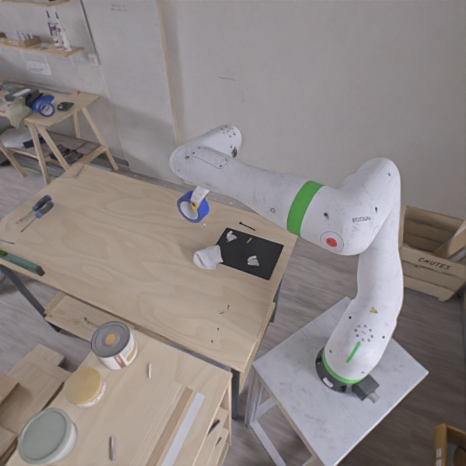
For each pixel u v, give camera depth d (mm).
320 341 1055
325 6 1639
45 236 1385
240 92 2166
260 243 1349
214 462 1194
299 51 1839
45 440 653
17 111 2345
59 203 1540
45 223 1443
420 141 1902
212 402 770
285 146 2312
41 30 2483
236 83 2133
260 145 2394
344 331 829
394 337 1936
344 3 1598
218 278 1228
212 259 1246
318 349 1036
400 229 2074
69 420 679
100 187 1627
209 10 1884
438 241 2323
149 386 796
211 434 997
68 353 1870
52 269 1259
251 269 1253
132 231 1406
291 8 1707
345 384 910
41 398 1559
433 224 2213
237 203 2817
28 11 2409
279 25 1788
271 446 1429
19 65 2848
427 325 1990
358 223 581
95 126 2901
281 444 1548
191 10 1926
